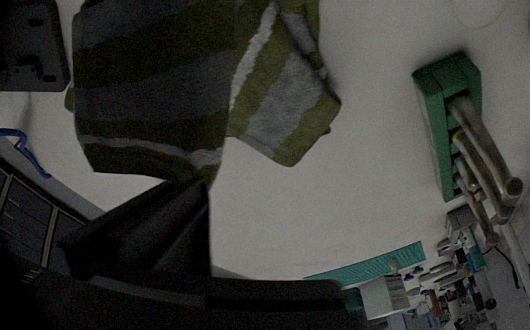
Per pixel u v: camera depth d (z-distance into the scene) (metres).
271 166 0.278
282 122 0.196
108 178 0.254
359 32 0.189
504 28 0.198
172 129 0.126
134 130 0.110
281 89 0.177
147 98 0.127
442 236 0.555
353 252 0.505
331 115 0.197
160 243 0.069
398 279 0.720
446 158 0.266
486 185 0.197
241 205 0.322
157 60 0.131
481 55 0.217
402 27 0.190
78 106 0.101
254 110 0.192
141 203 0.073
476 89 0.202
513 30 0.200
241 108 0.192
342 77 0.215
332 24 0.182
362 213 0.385
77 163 0.230
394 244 0.517
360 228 0.423
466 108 0.195
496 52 0.216
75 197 1.706
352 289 0.755
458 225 0.430
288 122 0.195
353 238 0.450
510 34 0.203
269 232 0.384
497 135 0.311
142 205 0.074
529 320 0.597
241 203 0.319
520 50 0.217
